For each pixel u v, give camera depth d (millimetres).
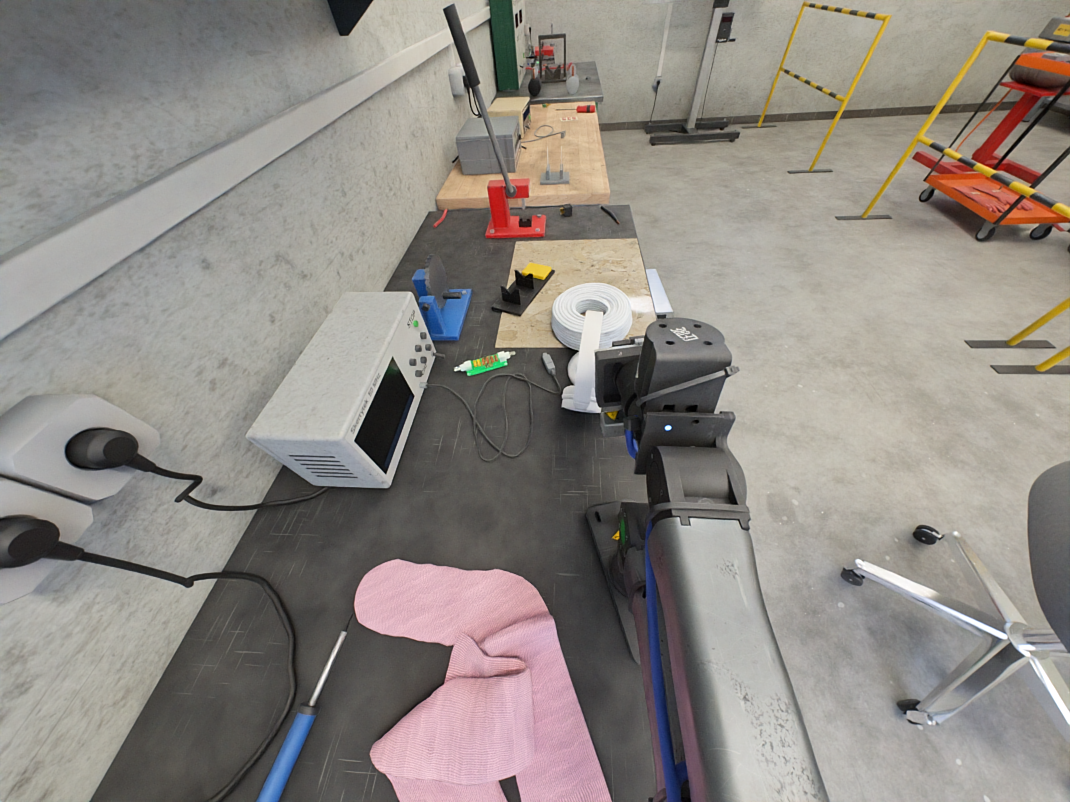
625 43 3746
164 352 416
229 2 490
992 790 861
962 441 1451
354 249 784
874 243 2425
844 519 1284
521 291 828
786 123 4159
